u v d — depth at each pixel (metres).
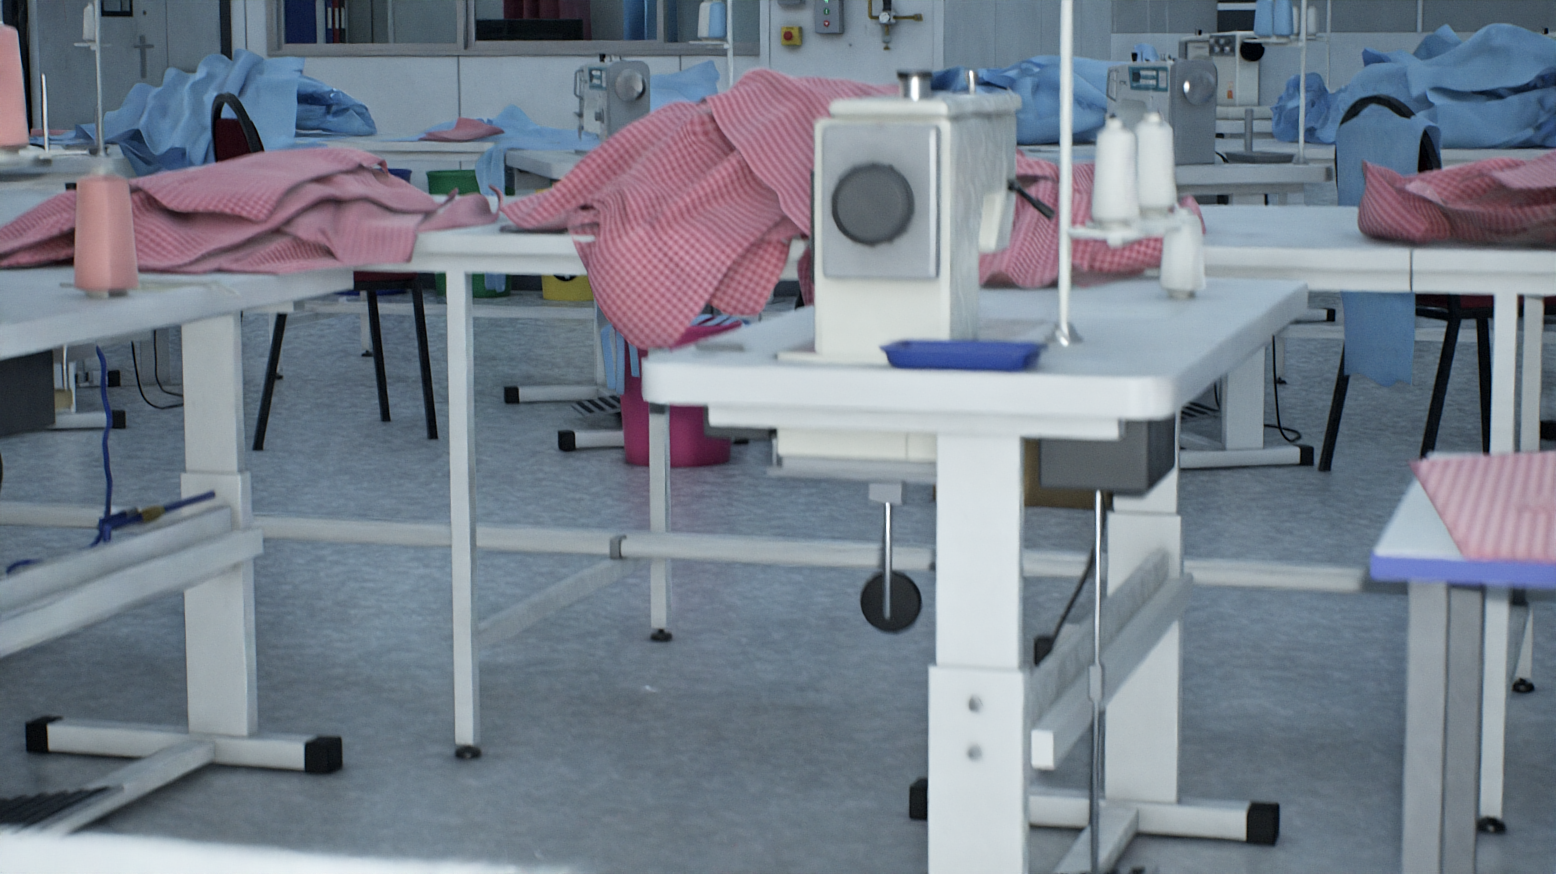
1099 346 3.146
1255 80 11.089
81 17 13.652
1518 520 2.362
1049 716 3.184
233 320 4.351
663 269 4.238
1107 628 3.547
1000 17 13.113
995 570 3.003
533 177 8.446
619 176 4.400
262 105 9.553
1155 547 3.986
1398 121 6.963
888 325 3.057
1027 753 3.037
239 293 3.938
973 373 2.905
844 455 3.089
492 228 4.481
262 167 4.497
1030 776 3.132
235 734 4.433
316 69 12.797
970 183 3.095
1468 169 4.318
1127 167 3.023
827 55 11.822
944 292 3.036
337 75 12.772
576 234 4.310
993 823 3.033
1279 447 7.466
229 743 4.430
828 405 2.951
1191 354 3.064
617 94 7.758
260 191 4.357
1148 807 4.029
